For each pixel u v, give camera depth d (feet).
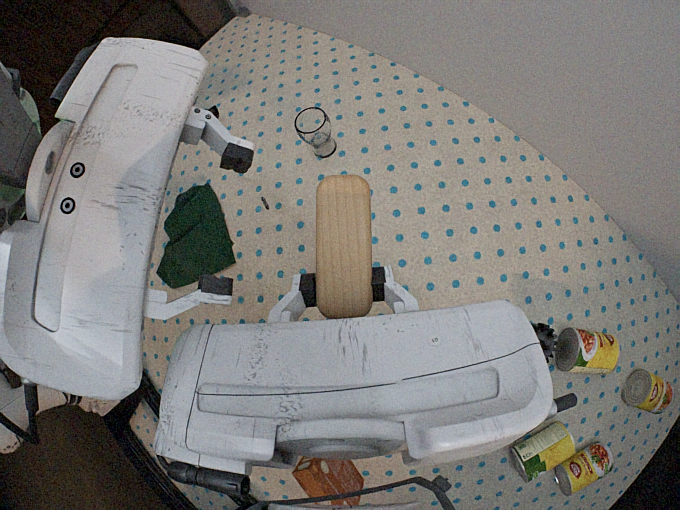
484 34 1.020
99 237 0.302
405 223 1.555
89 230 0.293
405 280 1.510
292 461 0.368
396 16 1.292
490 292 1.407
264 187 1.763
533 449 1.049
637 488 2.242
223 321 1.686
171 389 0.373
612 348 0.993
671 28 0.290
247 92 1.940
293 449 0.341
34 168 0.213
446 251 1.488
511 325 0.392
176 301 0.385
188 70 0.405
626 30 0.455
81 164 0.293
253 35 2.073
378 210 1.595
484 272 1.429
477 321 0.414
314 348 0.421
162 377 1.731
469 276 1.444
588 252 1.302
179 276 1.739
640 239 1.144
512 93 1.237
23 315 0.208
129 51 0.331
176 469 0.299
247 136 1.861
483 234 1.459
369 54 1.781
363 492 0.256
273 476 1.468
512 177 1.465
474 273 1.440
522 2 0.713
